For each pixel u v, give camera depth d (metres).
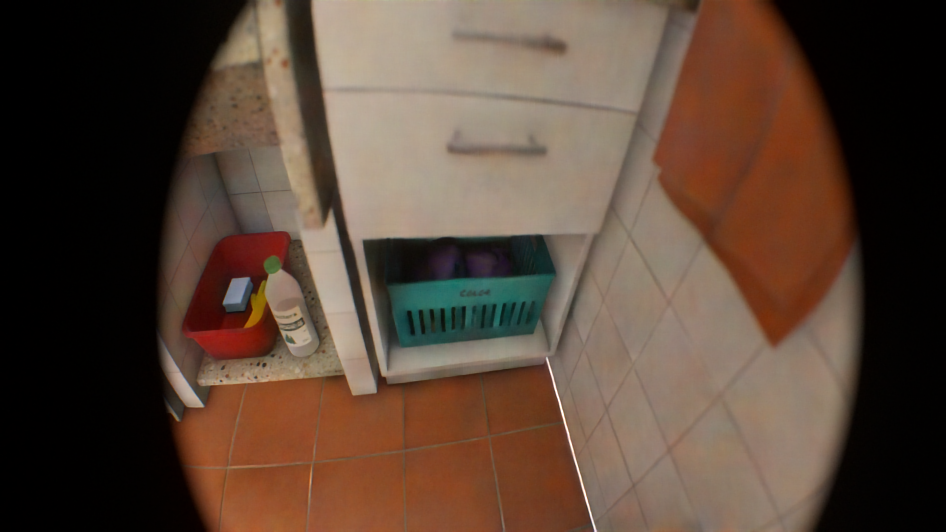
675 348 0.517
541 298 0.904
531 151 0.500
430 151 0.505
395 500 0.782
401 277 1.042
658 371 0.560
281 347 0.887
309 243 0.592
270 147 0.935
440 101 0.462
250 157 0.933
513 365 1.056
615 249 0.676
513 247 1.214
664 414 0.547
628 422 0.656
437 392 0.976
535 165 0.563
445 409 0.948
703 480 0.459
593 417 0.804
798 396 0.317
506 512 0.809
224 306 0.890
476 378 1.025
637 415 0.625
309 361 0.879
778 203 0.279
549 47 0.411
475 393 0.994
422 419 0.919
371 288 0.681
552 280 0.868
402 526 0.750
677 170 0.395
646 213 0.572
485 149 0.481
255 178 0.978
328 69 0.397
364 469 0.811
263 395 0.869
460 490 0.824
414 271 1.022
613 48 0.467
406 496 0.792
